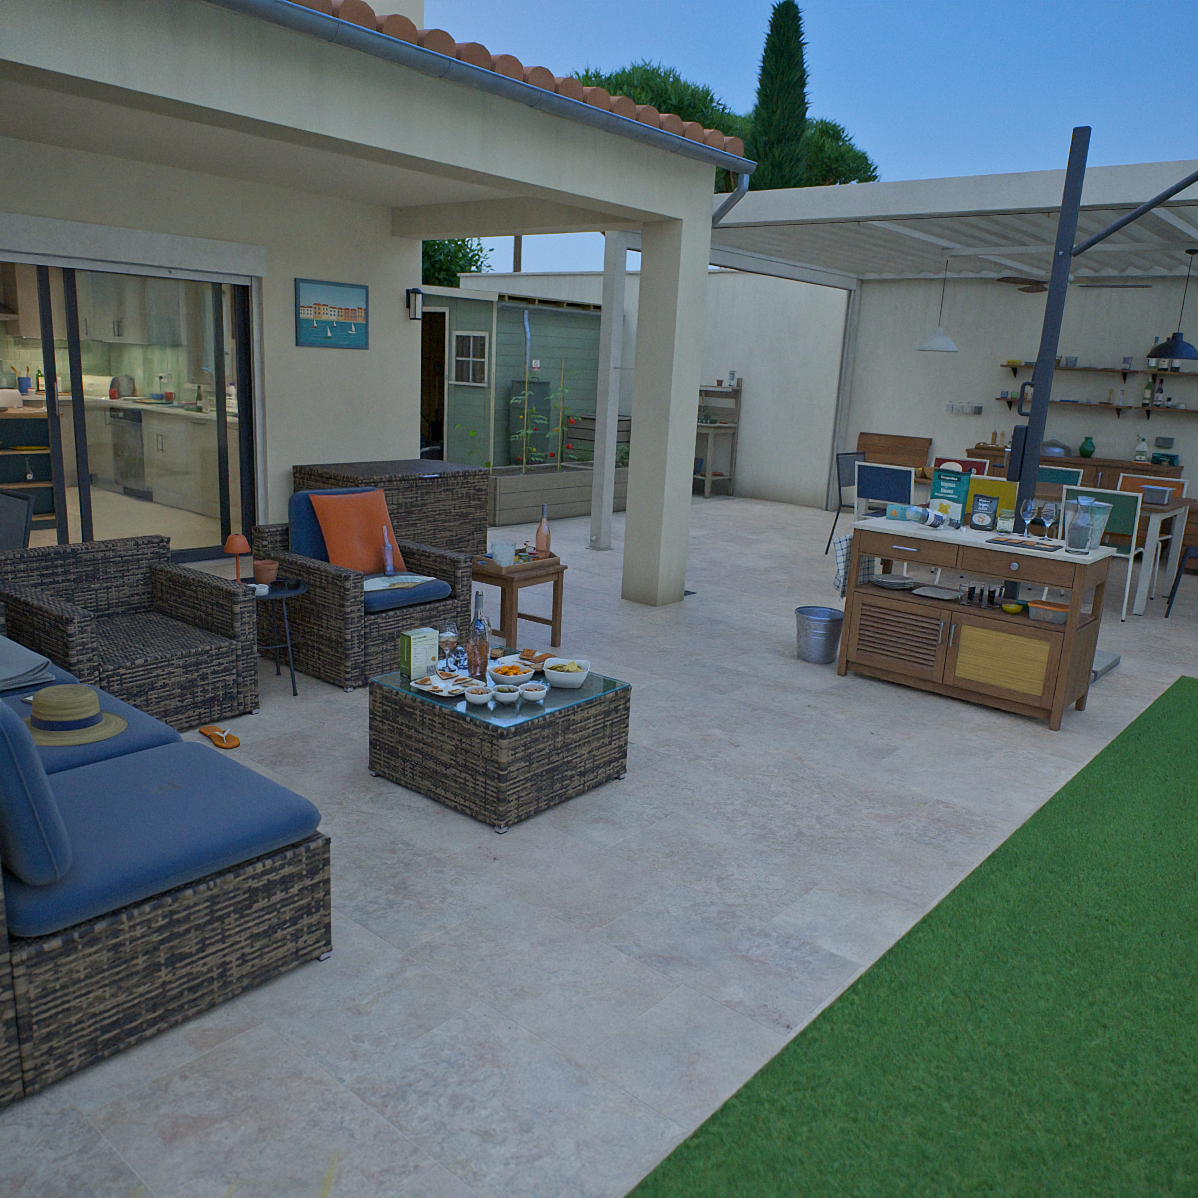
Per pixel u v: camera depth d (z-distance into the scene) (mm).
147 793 2483
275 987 2472
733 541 9103
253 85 3823
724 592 7037
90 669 3671
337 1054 2250
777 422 11801
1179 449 9191
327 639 4629
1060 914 3029
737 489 12293
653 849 3273
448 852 3182
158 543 4475
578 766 3573
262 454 7195
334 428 7566
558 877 3065
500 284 14314
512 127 4824
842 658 5221
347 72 4110
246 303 7005
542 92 4601
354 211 7336
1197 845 3511
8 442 7810
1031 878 3233
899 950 2788
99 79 3414
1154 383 9209
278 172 6277
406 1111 2092
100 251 6021
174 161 6080
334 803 3483
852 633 5163
